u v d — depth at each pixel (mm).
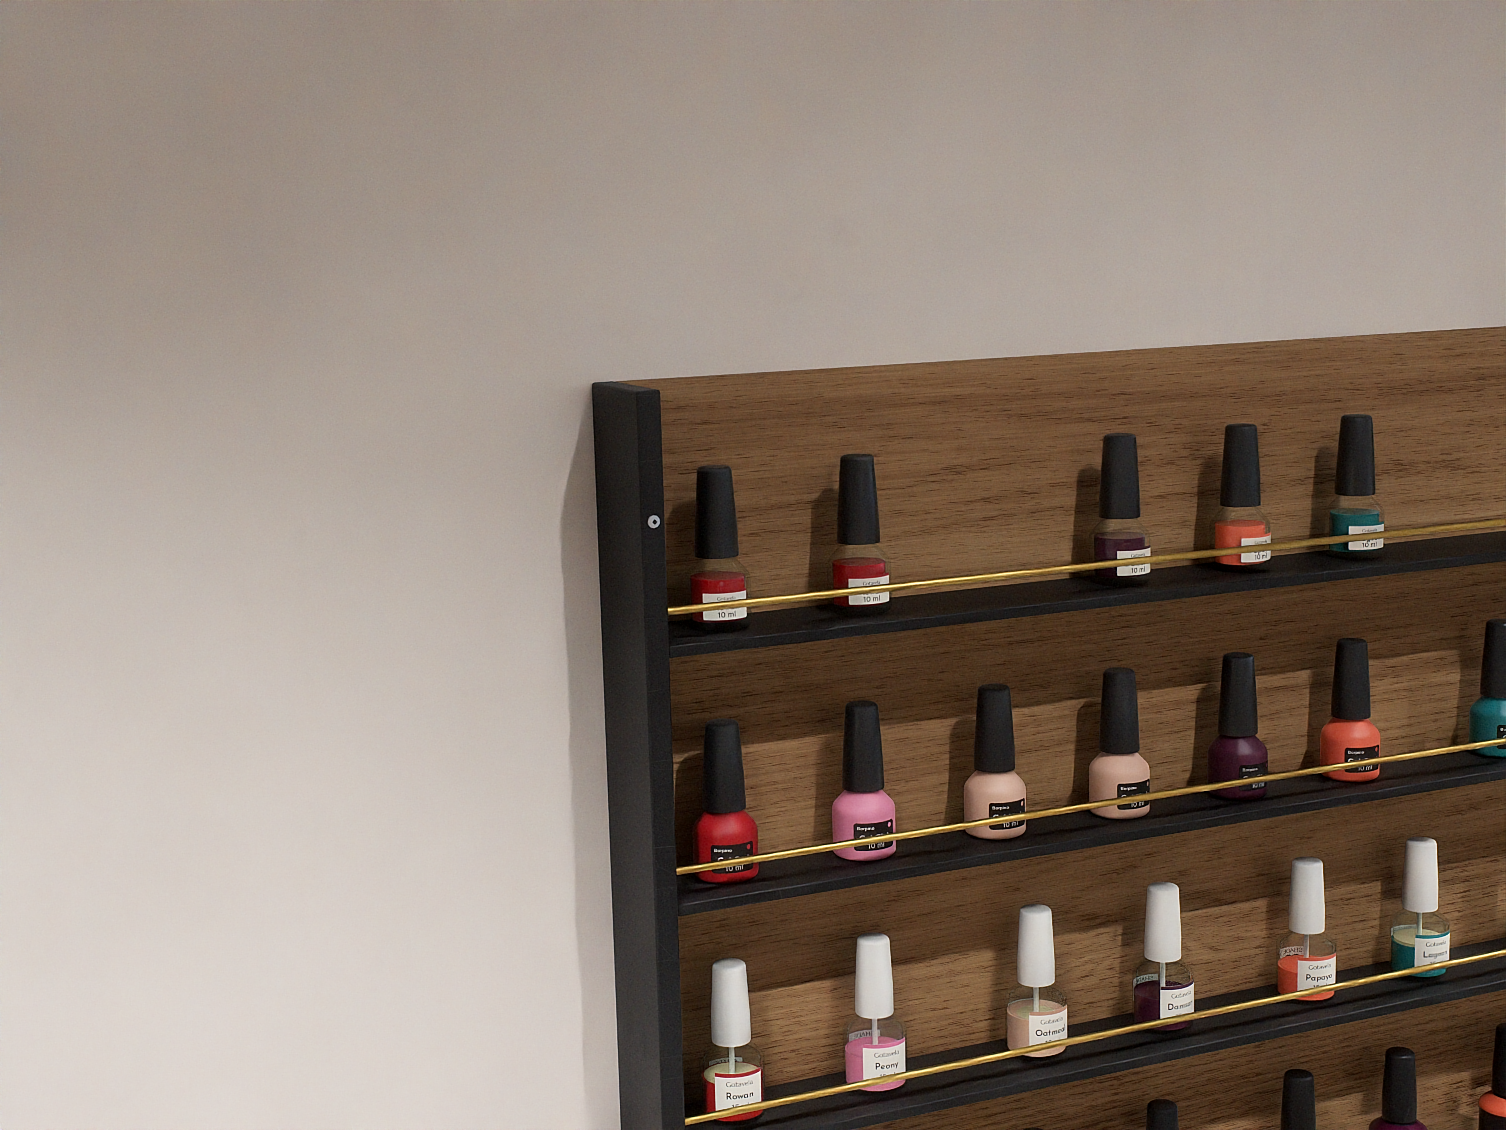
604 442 1007
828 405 1065
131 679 952
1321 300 1183
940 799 1124
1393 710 1239
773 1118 1067
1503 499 1249
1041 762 1146
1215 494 1167
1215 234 1149
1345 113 1172
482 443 1001
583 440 1021
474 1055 1043
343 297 965
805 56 1039
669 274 1027
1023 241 1102
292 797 989
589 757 1046
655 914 1003
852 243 1063
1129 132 1119
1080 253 1117
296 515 971
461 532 1003
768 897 1027
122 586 944
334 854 1001
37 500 925
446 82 970
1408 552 1186
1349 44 1166
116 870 961
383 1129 1030
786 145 1042
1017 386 1107
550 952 1052
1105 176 1117
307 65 945
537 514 1017
